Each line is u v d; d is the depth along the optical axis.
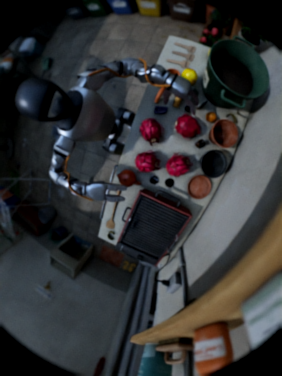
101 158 1.570
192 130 0.470
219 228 0.466
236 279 0.119
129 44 1.060
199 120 0.523
